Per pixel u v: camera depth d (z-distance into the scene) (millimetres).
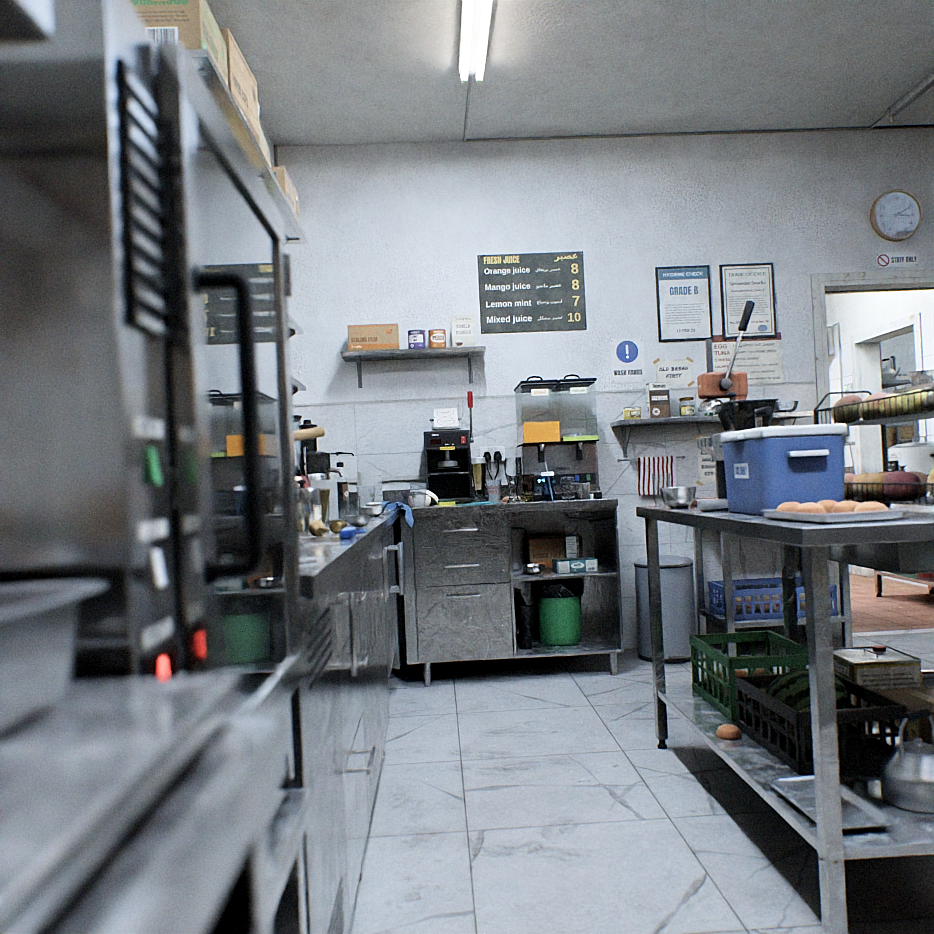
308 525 2209
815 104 4456
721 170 4772
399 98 4157
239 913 485
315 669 1389
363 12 3384
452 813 2511
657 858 2157
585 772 2802
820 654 1692
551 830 2358
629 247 4745
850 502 1871
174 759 389
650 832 2314
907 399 1917
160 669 623
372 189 4692
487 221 4715
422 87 4053
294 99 4115
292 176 4675
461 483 4572
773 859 2122
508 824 2412
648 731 3210
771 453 2074
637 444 4734
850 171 4801
